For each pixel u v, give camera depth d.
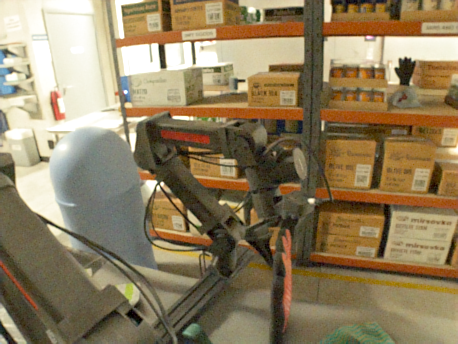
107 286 0.261
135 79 1.831
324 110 1.524
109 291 0.256
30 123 3.972
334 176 1.663
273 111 1.614
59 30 3.817
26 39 3.442
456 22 1.179
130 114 1.914
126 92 2.973
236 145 0.554
